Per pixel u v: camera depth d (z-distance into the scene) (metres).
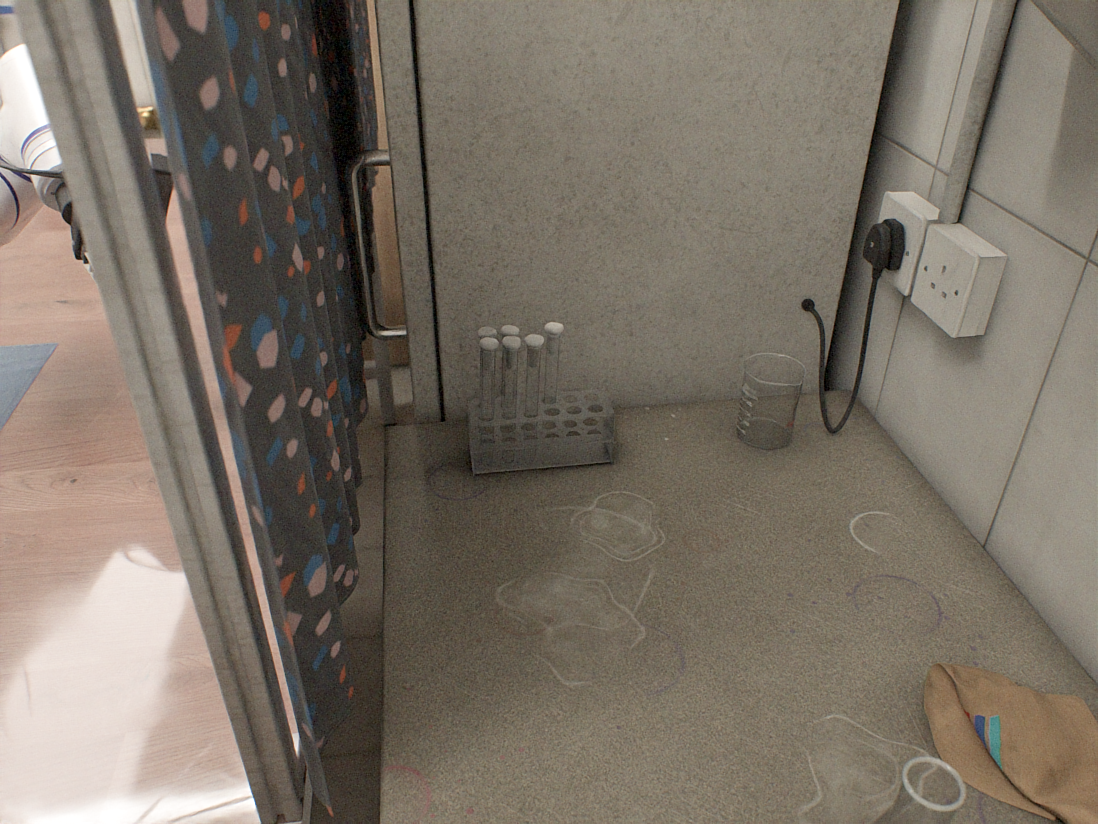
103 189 0.401
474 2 0.878
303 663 0.660
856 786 0.685
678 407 1.142
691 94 0.959
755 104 0.975
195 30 0.443
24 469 1.034
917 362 1.016
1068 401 0.779
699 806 0.671
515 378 1.122
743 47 0.939
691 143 0.988
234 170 0.491
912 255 0.947
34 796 0.681
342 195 1.175
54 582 0.877
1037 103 0.788
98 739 0.724
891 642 0.807
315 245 0.767
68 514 0.965
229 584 0.529
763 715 0.740
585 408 1.010
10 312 1.377
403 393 2.840
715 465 1.036
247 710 0.600
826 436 1.086
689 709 0.745
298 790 0.672
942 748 0.704
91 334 1.316
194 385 0.464
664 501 0.980
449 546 0.917
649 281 1.075
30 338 1.306
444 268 1.027
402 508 0.970
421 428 1.101
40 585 0.873
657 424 1.108
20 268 1.519
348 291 1.040
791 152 1.011
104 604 0.852
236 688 0.578
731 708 0.746
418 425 1.107
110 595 0.862
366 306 1.066
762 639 0.811
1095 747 0.699
